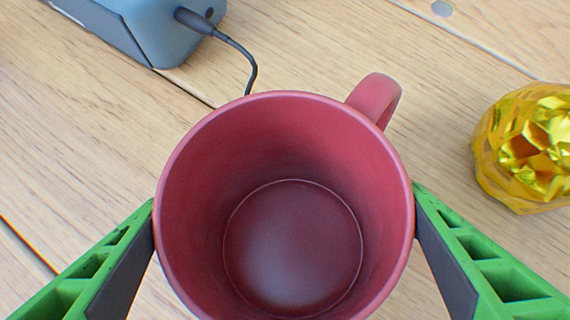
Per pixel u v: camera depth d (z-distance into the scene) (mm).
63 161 231
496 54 244
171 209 127
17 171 230
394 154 120
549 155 162
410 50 246
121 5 185
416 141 224
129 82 248
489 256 89
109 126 237
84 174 227
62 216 219
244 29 258
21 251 212
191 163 135
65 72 254
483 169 197
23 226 217
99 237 213
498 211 208
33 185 226
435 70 240
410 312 192
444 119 228
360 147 140
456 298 85
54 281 86
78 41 263
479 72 239
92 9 203
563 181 164
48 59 259
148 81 247
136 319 197
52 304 83
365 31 253
